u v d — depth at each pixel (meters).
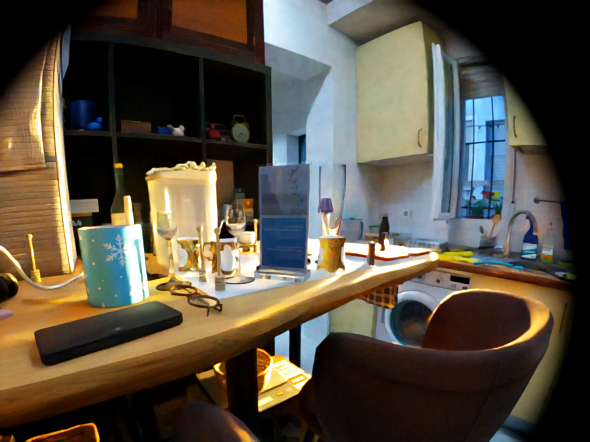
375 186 2.372
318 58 1.811
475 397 0.324
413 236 2.219
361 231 2.199
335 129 2.011
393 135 1.874
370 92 1.954
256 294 0.462
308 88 2.121
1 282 0.431
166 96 1.339
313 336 2.530
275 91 3.381
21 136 0.539
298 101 3.076
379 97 1.902
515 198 1.573
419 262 0.701
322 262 0.613
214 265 0.603
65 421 1.052
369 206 2.374
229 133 1.432
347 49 1.937
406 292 1.749
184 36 1.008
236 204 1.525
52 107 0.570
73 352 0.258
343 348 0.436
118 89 1.214
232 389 0.493
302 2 1.651
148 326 0.313
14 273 0.592
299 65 1.884
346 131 2.075
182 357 0.283
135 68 1.101
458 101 1.695
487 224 1.755
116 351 0.278
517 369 0.318
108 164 1.142
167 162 1.412
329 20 1.777
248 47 1.163
